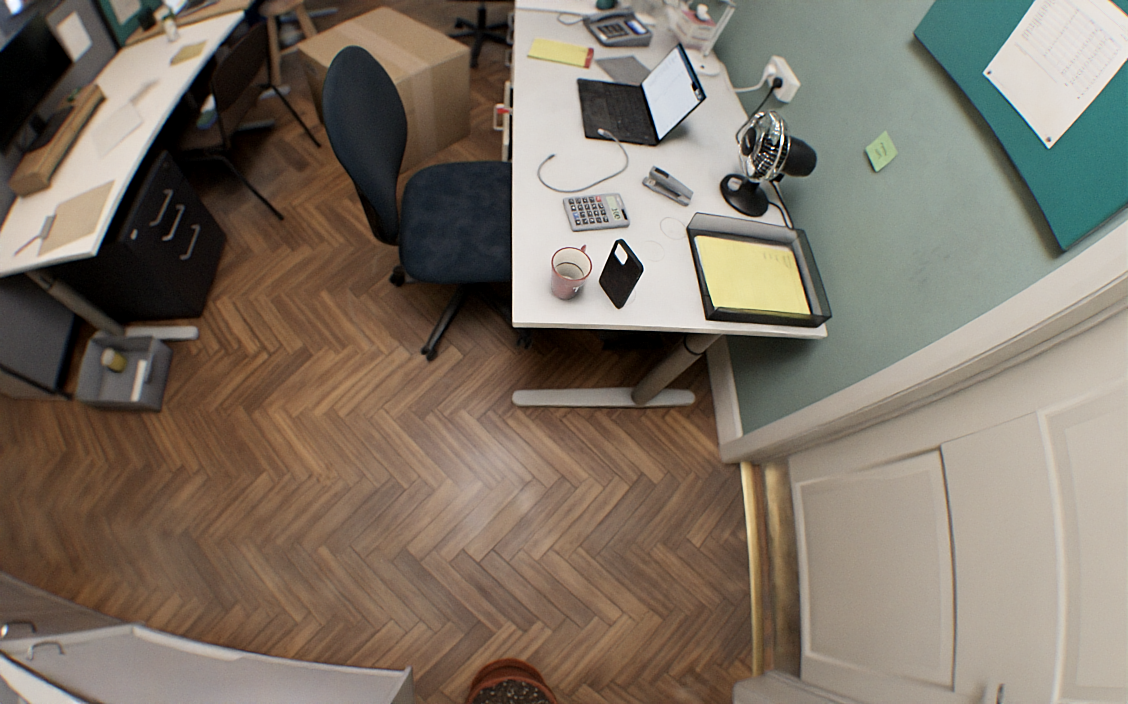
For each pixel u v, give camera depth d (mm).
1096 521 367
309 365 1565
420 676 1258
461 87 1711
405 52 1508
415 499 1459
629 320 943
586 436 1602
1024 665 439
